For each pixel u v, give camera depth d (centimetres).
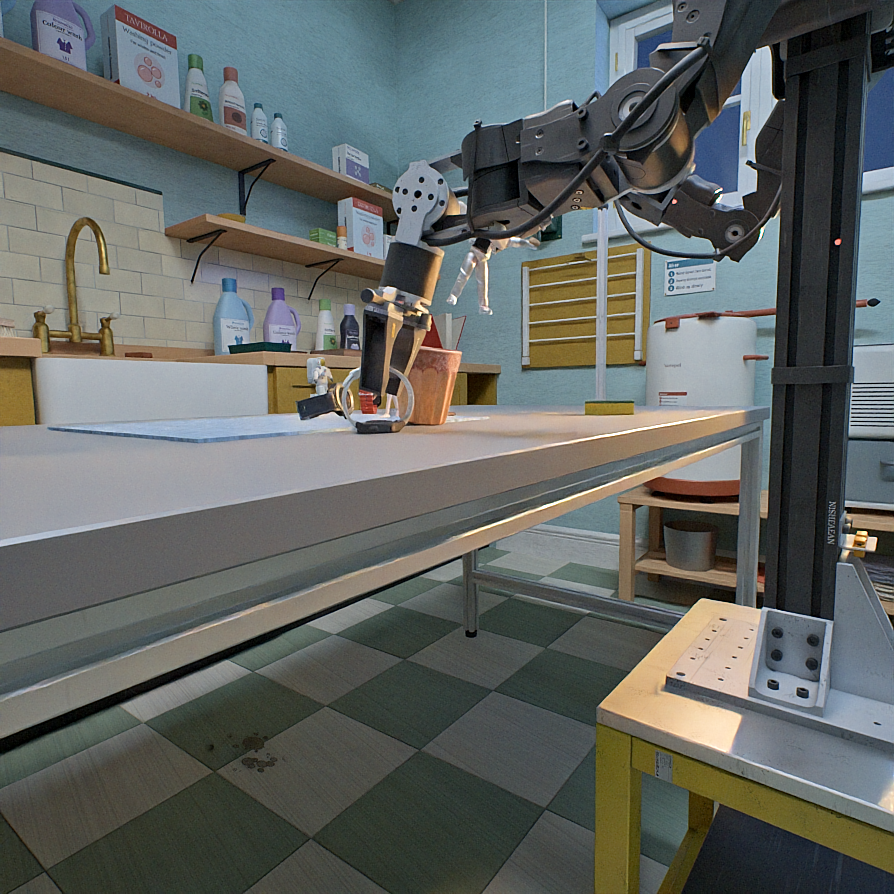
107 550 19.0
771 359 204.6
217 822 103.4
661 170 46.0
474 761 119.4
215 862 94.5
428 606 206.1
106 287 187.3
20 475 30.8
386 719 135.2
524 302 255.9
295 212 247.5
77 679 19.4
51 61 151.4
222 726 133.3
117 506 21.7
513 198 50.9
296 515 25.2
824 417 54.4
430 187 54.1
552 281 250.4
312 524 25.9
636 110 39.8
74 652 20.1
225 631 23.8
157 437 54.5
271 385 170.6
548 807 105.9
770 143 69.6
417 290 56.6
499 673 156.5
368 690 148.5
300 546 25.4
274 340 214.8
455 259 282.1
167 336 204.3
